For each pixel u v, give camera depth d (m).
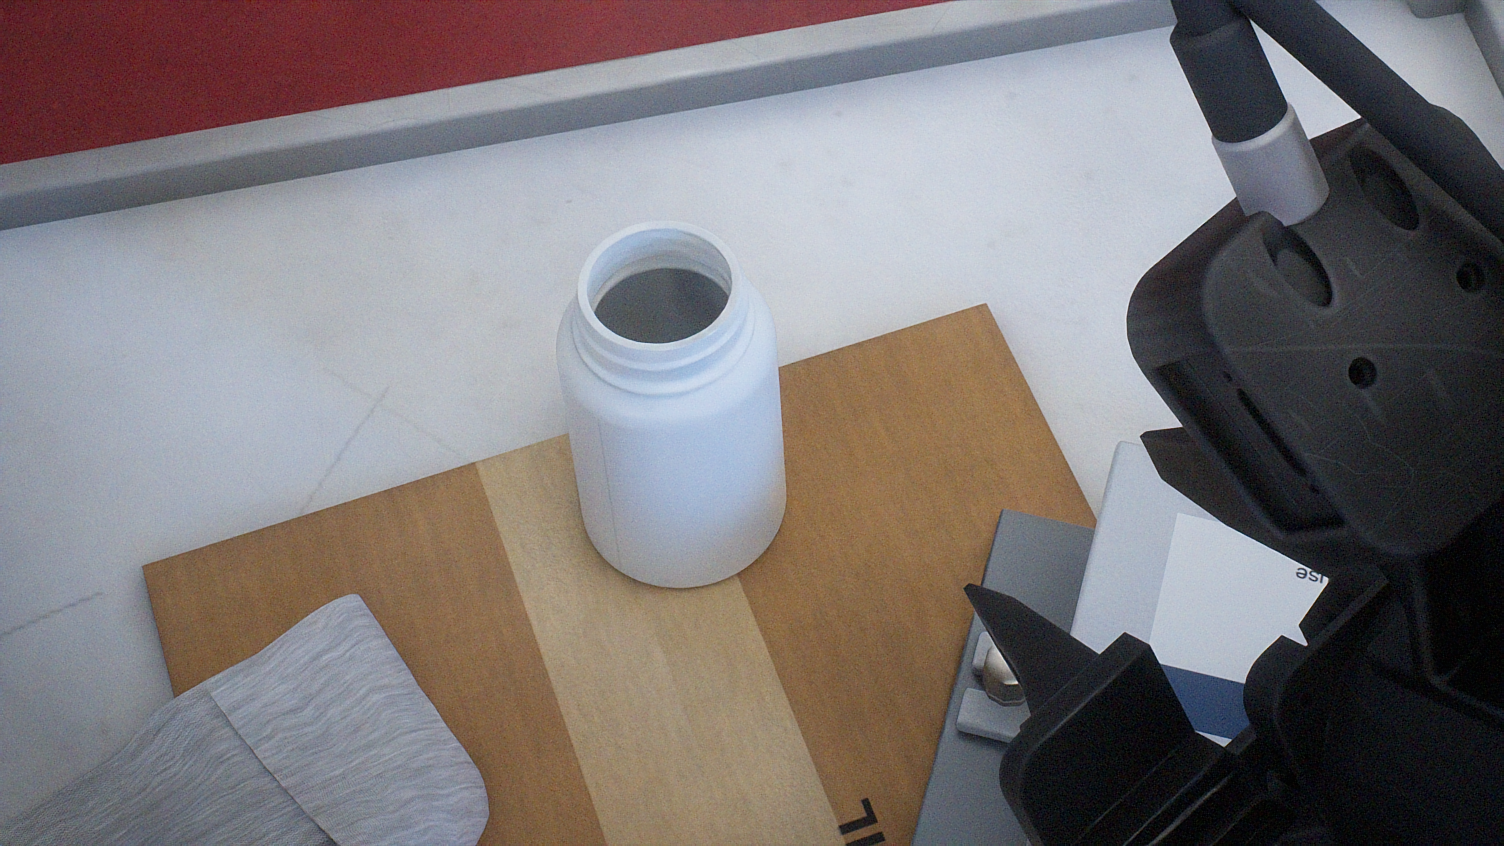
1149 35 0.776
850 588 0.660
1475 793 0.379
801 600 0.658
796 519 0.672
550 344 0.712
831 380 0.698
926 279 0.723
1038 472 0.679
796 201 0.741
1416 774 0.388
